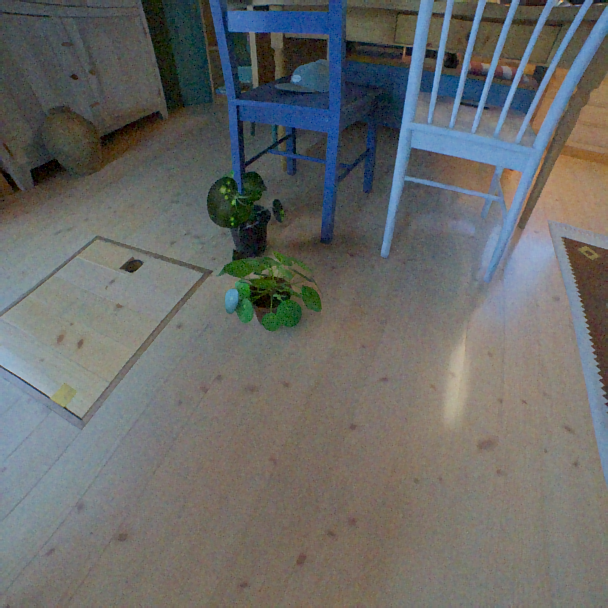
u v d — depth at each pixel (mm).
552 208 1495
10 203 1457
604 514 605
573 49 891
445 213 1390
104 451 681
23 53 1393
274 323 849
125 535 570
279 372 848
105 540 561
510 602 512
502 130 873
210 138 1964
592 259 1212
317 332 938
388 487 659
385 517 617
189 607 501
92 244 1211
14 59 1372
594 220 1443
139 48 1891
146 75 2009
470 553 565
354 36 1091
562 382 828
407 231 1283
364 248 1200
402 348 906
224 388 812
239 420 756
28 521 576
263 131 2034
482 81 1581
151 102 2123
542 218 1419
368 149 1320
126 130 2165
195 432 730
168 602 504
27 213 1388
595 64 884
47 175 1678
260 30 798
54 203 1449
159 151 1844
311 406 787
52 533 564
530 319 985
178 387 807
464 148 865
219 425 745
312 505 633
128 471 656
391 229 1091
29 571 527
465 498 637
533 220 1400
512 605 509
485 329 955
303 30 764
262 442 722
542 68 1539
